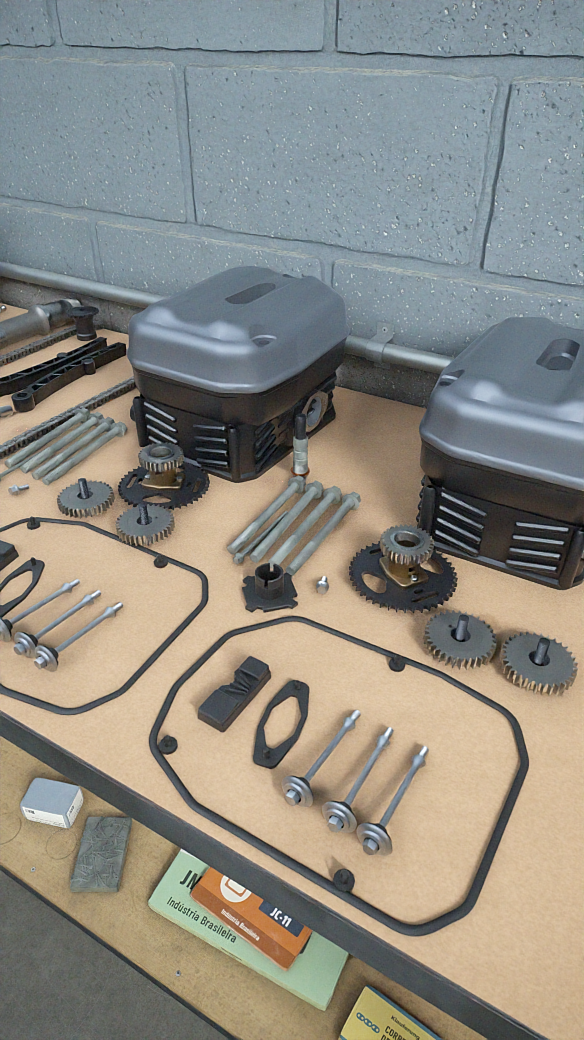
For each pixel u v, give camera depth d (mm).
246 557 631
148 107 869
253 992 1035
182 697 500
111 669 521
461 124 698
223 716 472
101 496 685
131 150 915
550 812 428
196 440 726
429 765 455
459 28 657
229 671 520
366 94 730
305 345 711
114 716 486
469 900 382
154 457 683
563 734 475
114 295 1023
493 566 616
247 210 873
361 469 757
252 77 782
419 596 576
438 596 575
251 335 672
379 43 698
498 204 719
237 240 907
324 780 445
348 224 814
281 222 857
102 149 938
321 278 871
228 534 659
